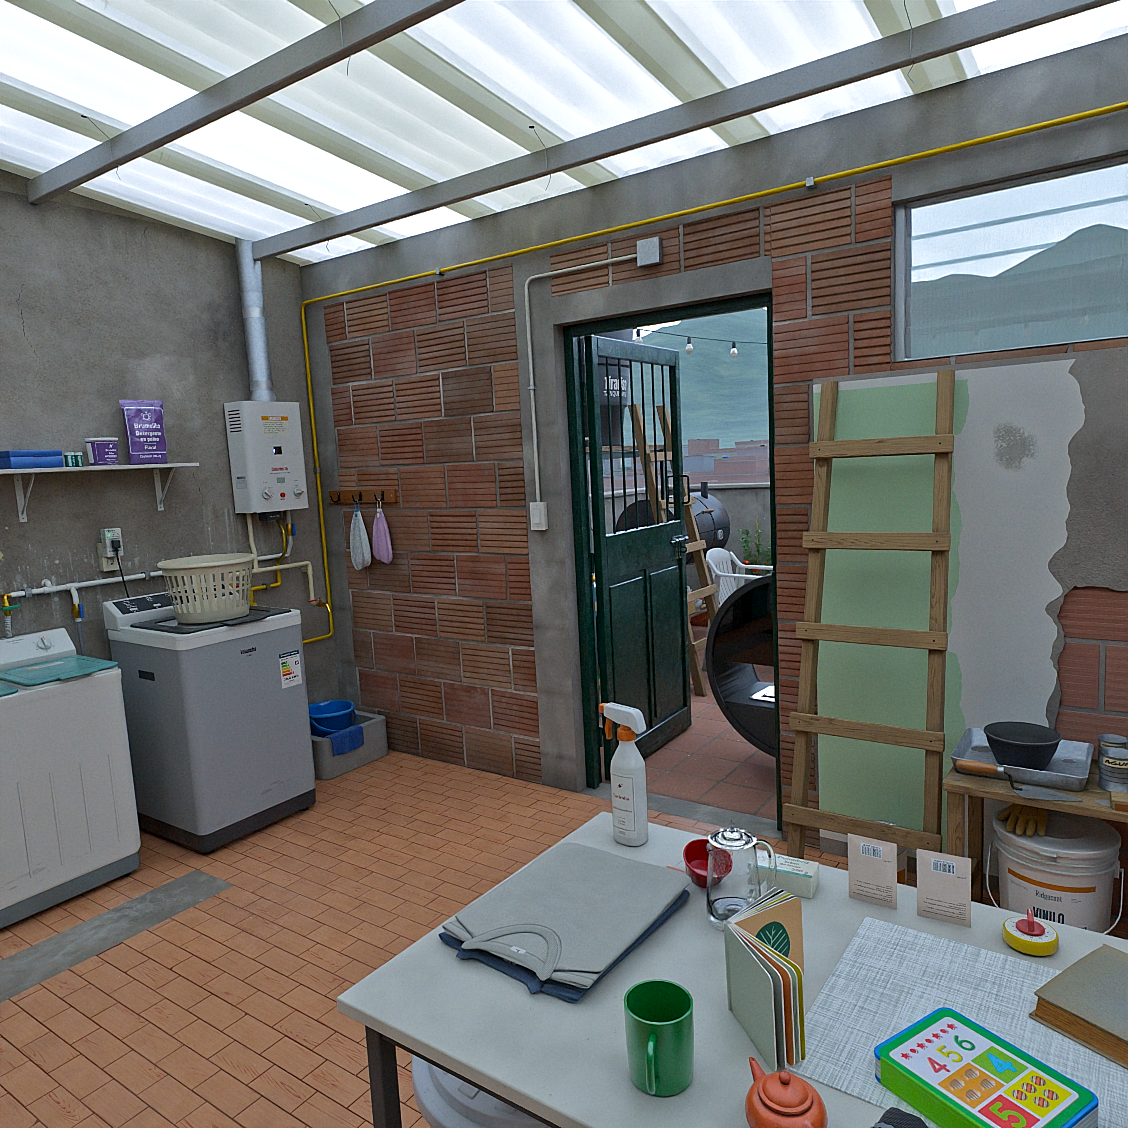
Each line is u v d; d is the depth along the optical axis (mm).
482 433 3771
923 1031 996
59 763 2940
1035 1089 901
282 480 4093
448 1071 1101
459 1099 1283
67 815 2968
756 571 6838
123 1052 2212
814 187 2789
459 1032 1089
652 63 2439
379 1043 1174
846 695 2944
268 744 3491
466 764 4127
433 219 3661
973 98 2498
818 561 2746
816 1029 1057
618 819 1578
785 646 3075
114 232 3572
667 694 4290
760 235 2924
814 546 2733
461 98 2654
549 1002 1138
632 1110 946
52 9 2237
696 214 3045
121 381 3613
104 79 2615
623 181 3196
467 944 1233
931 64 2489
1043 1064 937
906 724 2838
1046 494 2508
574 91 2619
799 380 2908
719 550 5831
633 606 3956
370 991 1184
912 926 1272
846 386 2800
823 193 2779
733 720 3773
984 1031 991
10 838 2823
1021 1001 1091
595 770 3761
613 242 3256
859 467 2811
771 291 2994
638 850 1558
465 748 4116
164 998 2429
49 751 2912
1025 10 2092
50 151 3078
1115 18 2272
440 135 2952
